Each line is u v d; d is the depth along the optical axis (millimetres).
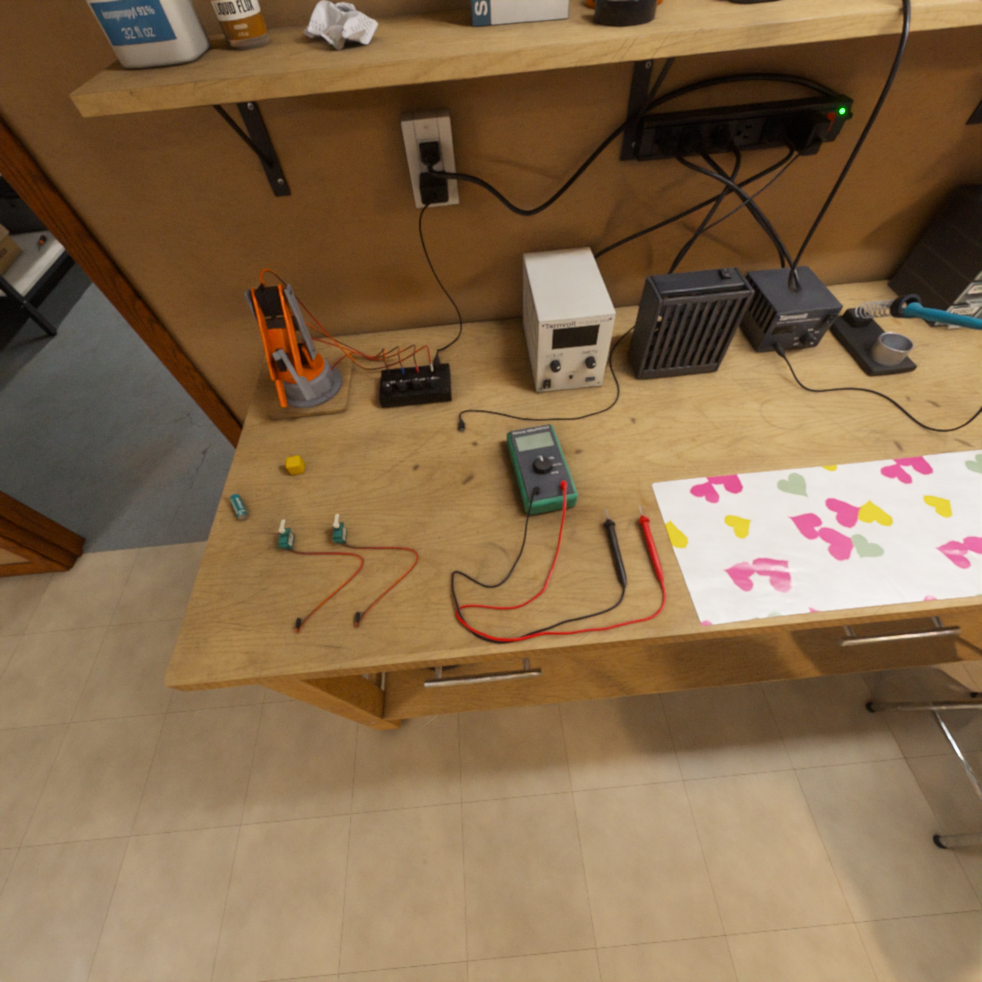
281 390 741
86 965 1076
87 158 665
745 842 1132
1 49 566
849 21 456
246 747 1319
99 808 1255
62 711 1407
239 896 1131
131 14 455
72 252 760
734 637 1202
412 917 1090
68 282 2889
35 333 2587
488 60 458
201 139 657
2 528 1469
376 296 885
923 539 610
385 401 797
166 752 1325
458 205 760
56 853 1203
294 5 555
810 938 1030
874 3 466
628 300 939
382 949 1062
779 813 1160
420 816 1202
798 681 1331
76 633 1549
